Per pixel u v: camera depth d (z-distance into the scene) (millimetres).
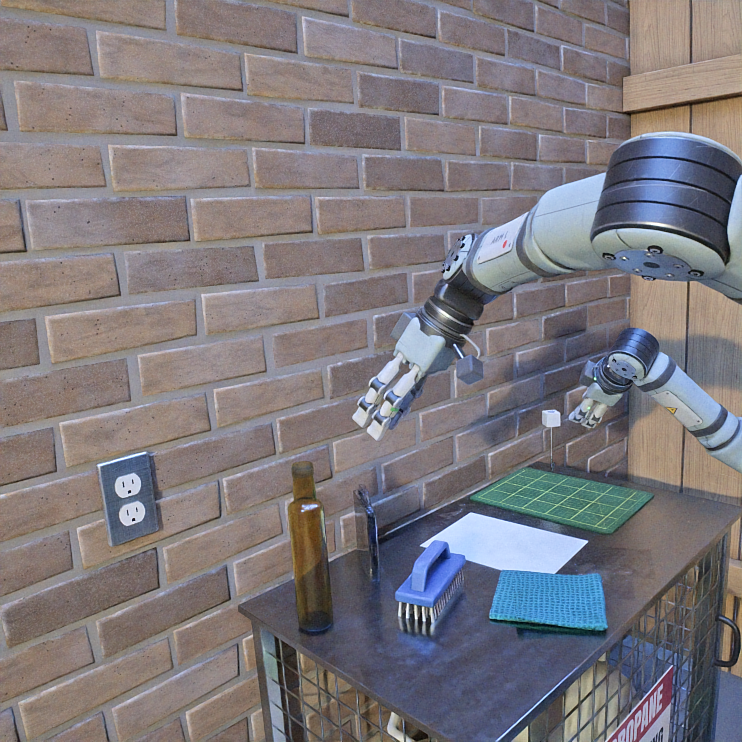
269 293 993
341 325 1099
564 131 1504
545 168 1462
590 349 1683
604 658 1331
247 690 1037
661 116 1649
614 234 456
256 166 953
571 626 882
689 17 1555
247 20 918
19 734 799
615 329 1770
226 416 963
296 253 1021
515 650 850
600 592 951
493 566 1071
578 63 1516
